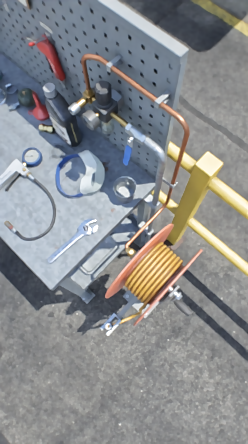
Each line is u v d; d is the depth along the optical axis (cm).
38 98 113.1
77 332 176.3
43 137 117.6
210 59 236.5
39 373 170.0
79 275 156.6
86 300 180.7
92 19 69.6
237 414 161.5
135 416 162.4
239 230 193.1
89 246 103.7
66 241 104.4
